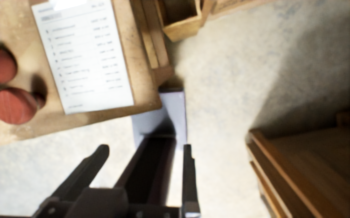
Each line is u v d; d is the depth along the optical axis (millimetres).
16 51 470
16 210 1857
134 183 736
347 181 814
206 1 687
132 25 420
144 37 1062
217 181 1502
